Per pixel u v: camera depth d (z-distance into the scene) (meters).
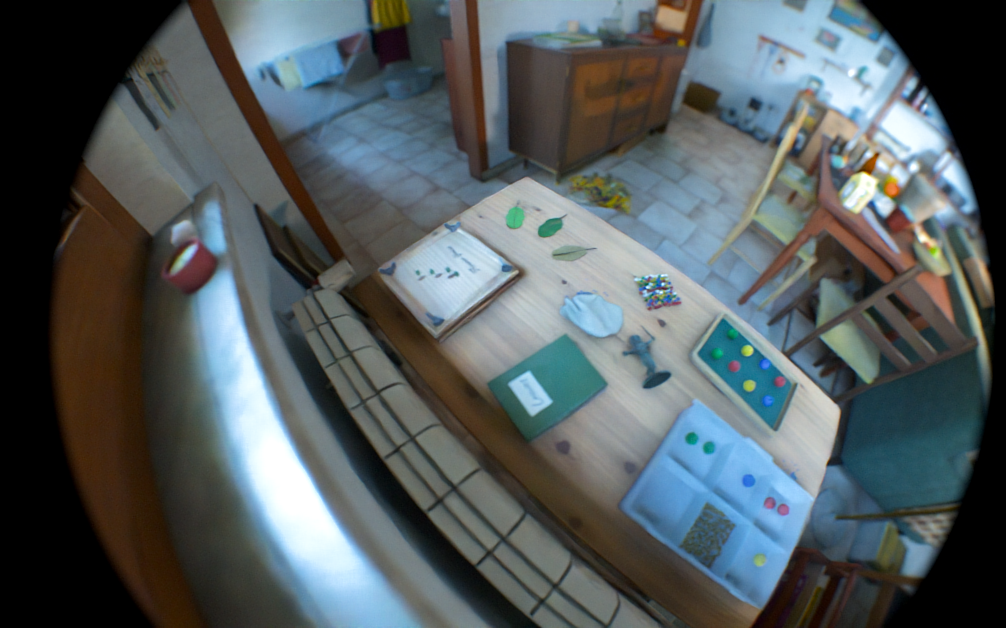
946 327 0.381
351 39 1.892
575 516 0.349
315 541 0.121
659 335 0.480
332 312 0.427
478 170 1.765
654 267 0.553
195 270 0.192
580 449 0.393
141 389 0.150
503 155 1.801
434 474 0.316
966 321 0.455
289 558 0.114
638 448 0.392
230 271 0.219
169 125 0.297
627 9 1.438
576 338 0.476
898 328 0.527
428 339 0.473
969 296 0.499
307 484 0.137
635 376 0.445
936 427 0.449
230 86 0.554
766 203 1.147
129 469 0.101
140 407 0.140
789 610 0.523
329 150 2.225
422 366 0.451
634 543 0.328
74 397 0.073
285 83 1.782
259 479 0.134
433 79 3.130
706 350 0.458
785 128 2.245
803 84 1.966
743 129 2.648
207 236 0.248
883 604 0.404
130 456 0.108
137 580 0.057
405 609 0.110
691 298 0.519
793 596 0.551
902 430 0.593
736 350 0.458
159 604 0.063
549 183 1.838
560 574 0.268
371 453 0.410
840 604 0.390
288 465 0.141
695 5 1.863
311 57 1.722
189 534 0.108
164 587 0.074
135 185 0.207
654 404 0.423
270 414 0.155
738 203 1.856
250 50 1.488
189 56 0.391
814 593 0.543
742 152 2.346
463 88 1.317
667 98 1.891
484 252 0.522
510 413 0.408
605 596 0.259
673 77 1.721
